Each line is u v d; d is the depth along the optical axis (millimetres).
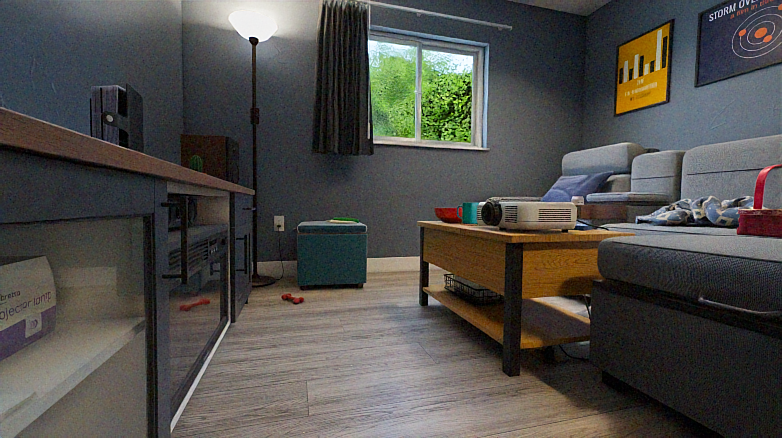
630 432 819
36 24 992
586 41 3150
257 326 1487
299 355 1208
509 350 1071
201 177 787
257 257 2454
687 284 792
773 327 657
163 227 599
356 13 2479
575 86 3151
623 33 2798
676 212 1528
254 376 1059
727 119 2130
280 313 1665
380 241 2702
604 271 1007
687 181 1898
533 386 1020
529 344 1092
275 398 941
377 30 2690
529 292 1083
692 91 2315
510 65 2953
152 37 1794
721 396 733
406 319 1599
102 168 411
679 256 812
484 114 2953
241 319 1574
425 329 1473
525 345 1088
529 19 2985
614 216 1849
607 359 997
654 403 941
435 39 2824
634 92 2699
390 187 2705
